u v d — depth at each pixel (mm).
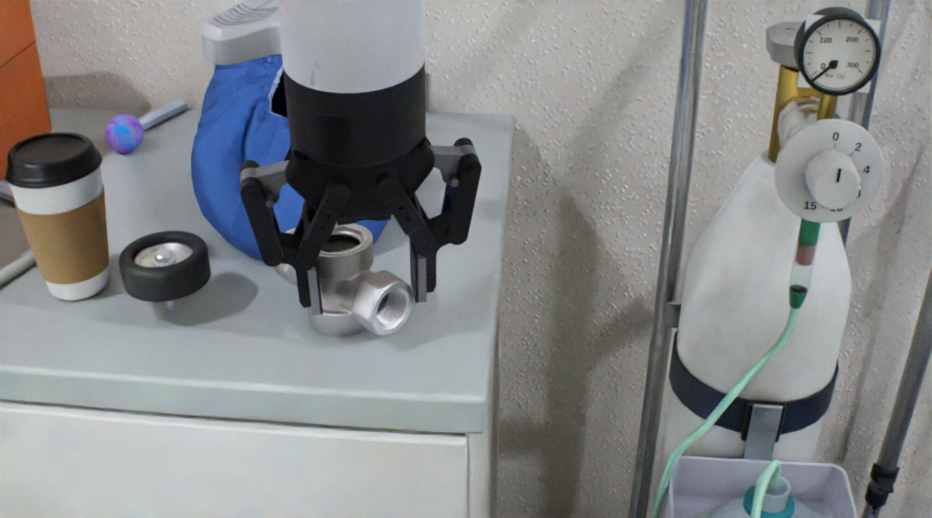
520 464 1183
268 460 599
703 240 778
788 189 612
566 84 941
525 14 910
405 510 611
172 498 624
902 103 920
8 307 648
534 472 1188
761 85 925
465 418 575
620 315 1067
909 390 975
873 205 977
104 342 613
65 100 986
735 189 755
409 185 549
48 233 617
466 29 921
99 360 595
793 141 596
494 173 836
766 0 883
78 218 620
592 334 1081
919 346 948
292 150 522
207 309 648
